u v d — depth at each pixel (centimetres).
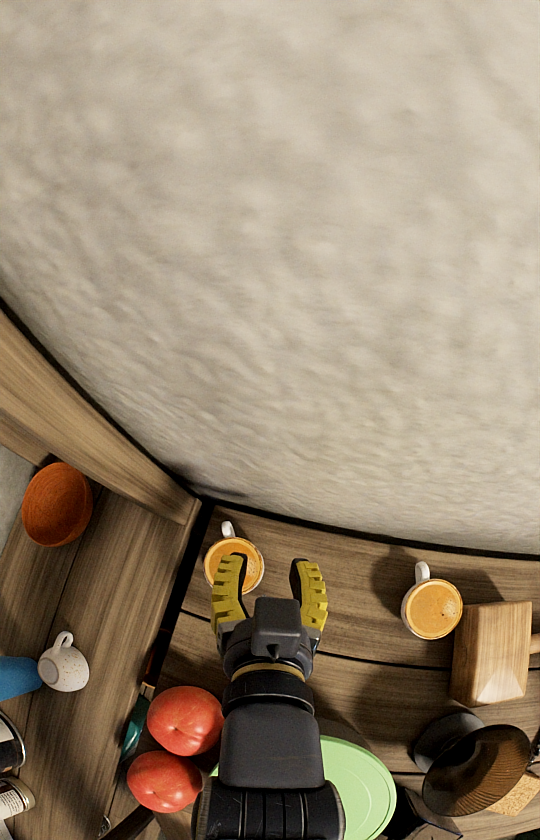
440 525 28.8
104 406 24.6
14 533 40.6
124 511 41.1
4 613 33.7
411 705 25.3
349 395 14.2
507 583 30.5
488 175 5.1
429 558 34.2
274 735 9.2
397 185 6.2
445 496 21.7
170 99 5.4
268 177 6.9
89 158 7.0
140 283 11.4
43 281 12.5
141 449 32.8
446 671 26.7
